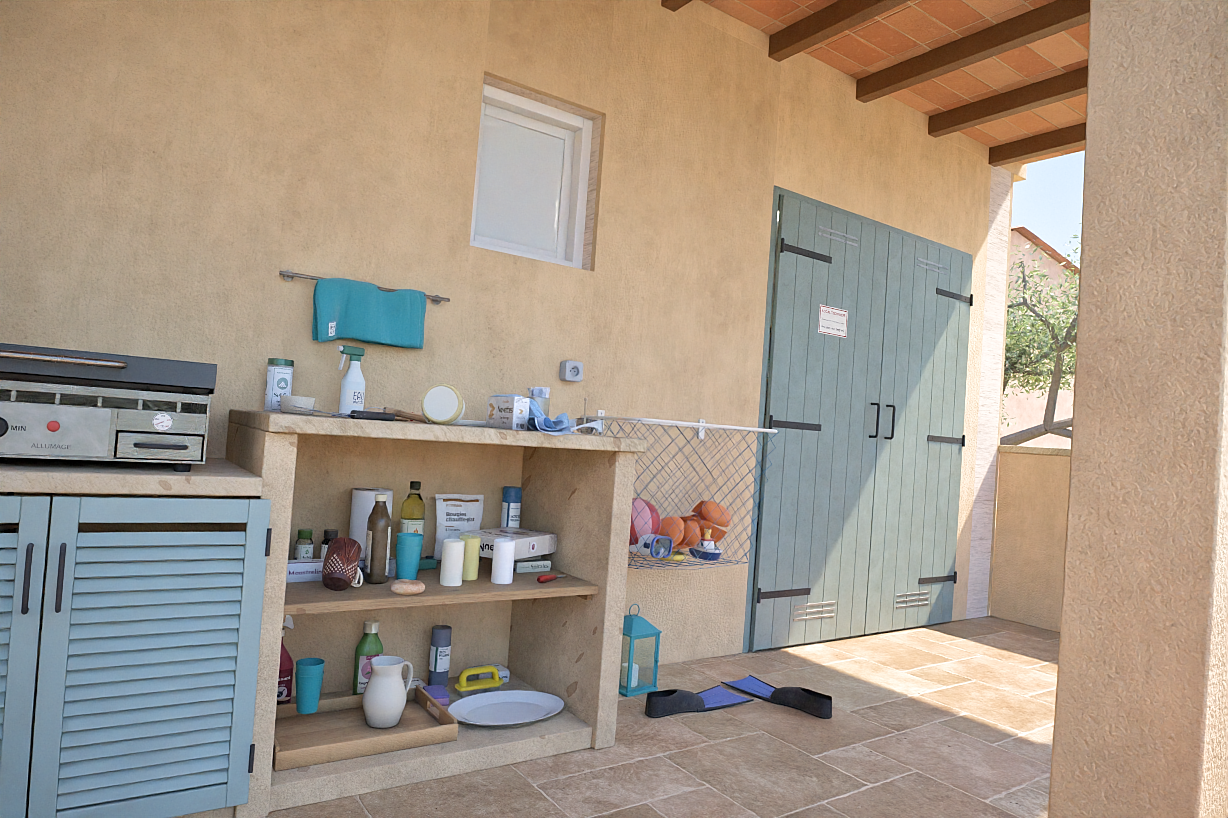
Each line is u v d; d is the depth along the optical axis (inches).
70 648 57.20
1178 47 43.51
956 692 115.48
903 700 110.14
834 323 139.78
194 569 61.90
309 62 88.42
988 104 146.64
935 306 157.81
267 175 86.08
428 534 97.58
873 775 83.90
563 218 115.15
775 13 123.74
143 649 59.78
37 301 74.23
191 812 61.77
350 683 92.19
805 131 136.36
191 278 81.92
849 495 142.94
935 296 157.76
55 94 74.70
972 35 124.82
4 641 54.72
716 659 124.48
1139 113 45.03
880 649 137.76
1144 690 42.50
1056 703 46.36
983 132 162.97
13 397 56.71
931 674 124.15
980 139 166.64
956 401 162.67
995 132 162.49
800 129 135.62
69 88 75.34
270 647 66.02
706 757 85.76
